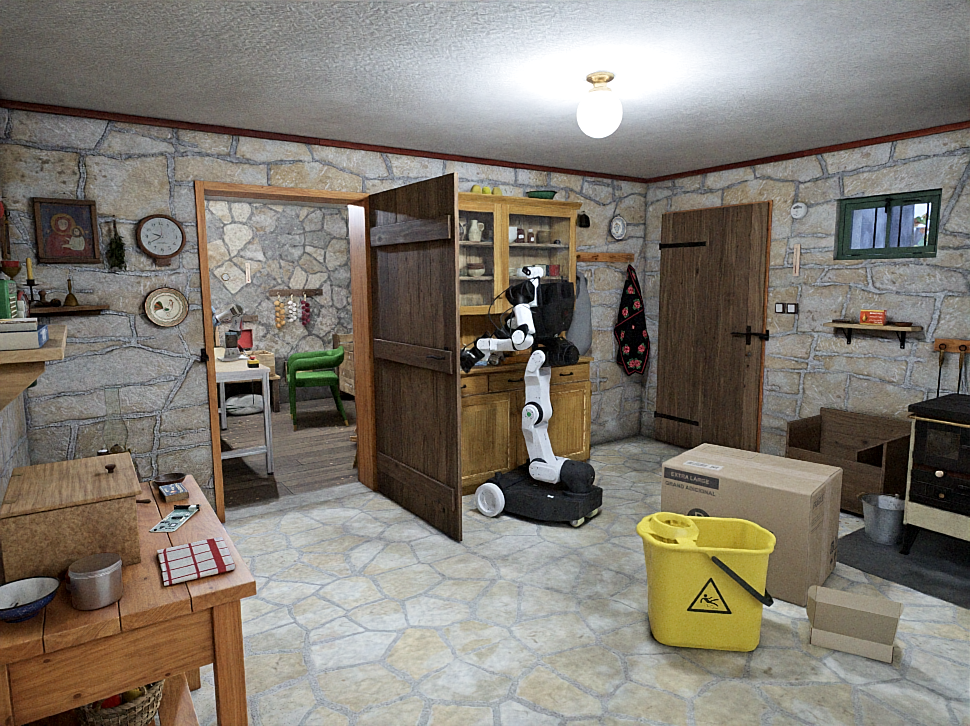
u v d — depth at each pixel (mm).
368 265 4019
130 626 1267
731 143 3964
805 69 2562
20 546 1355
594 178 5044
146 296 3342
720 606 2355
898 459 3624
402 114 3219
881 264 3874
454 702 2105
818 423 4200
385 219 3765
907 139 3699
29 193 3017
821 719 2013
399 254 3655
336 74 2587
